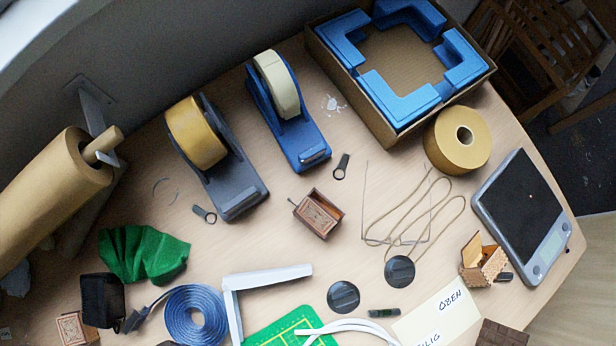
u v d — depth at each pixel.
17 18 0.198
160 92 0.455
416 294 0.424
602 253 0.589
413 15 0.528
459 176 0.466
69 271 0.423
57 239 0.435
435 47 0.510
